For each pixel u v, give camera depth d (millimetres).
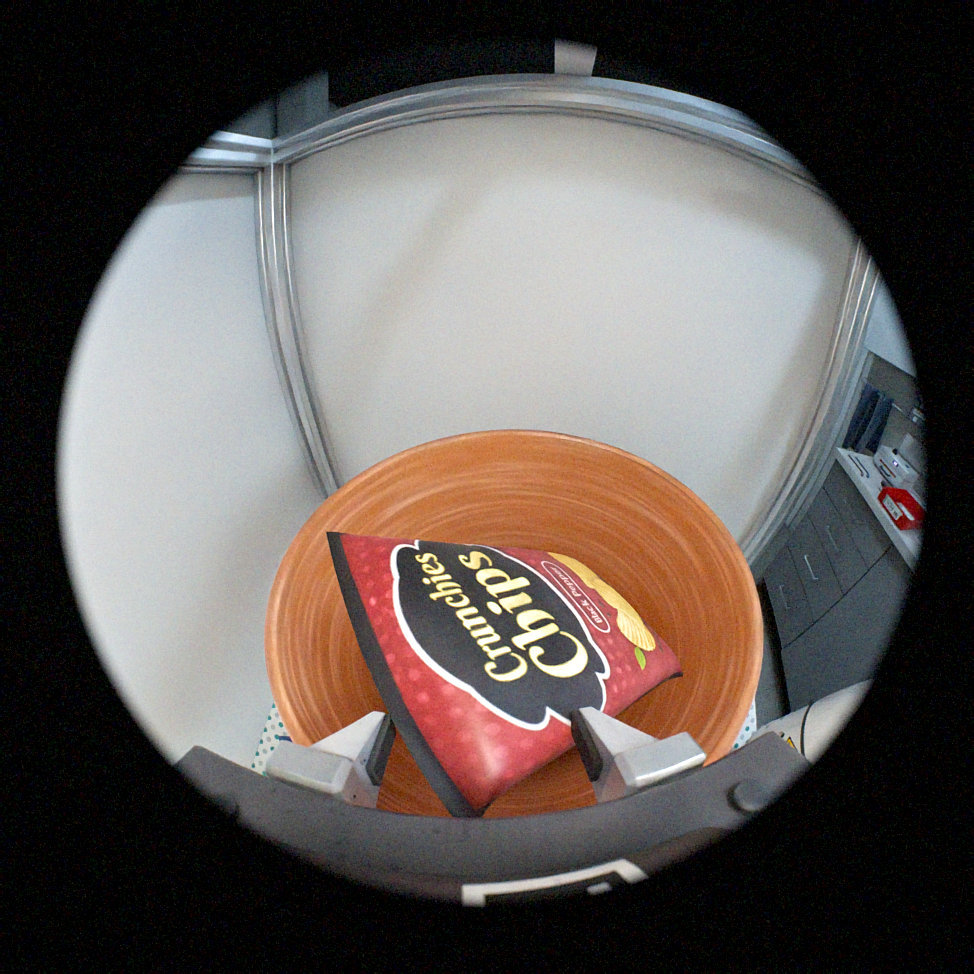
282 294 343
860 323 196
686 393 383
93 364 116
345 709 199
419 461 351
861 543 577
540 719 72
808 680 639
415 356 420
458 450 366
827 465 1210
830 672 542
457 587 113
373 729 62
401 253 333
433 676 79
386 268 347
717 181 195
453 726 67
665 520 316
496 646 92
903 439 583
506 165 248
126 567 165
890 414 668
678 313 322
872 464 675
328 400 485
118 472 162
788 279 237
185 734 175
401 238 320
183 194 138
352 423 506
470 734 65
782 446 386
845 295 199
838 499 745
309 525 265
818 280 215
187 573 261
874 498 530
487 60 644
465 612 102
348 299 377
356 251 333
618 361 379
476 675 80
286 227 296
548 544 420
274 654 169
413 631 91
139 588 179
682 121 140
